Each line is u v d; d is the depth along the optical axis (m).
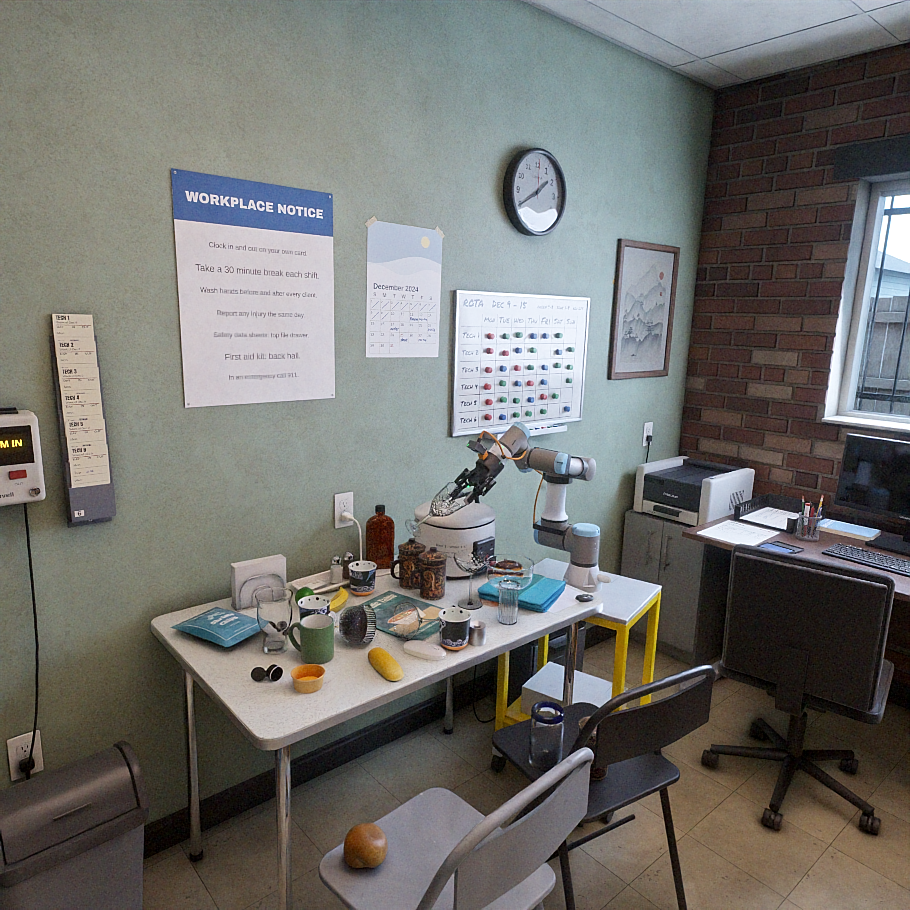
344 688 1.517
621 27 2.525
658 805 2.241
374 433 2.243
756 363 3.169
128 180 1.639
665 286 3.177
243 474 1.965
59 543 1.680
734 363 3.256
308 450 2.092
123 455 1.741
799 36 2.568
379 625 1.814
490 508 2.224
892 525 2.828
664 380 3.327
